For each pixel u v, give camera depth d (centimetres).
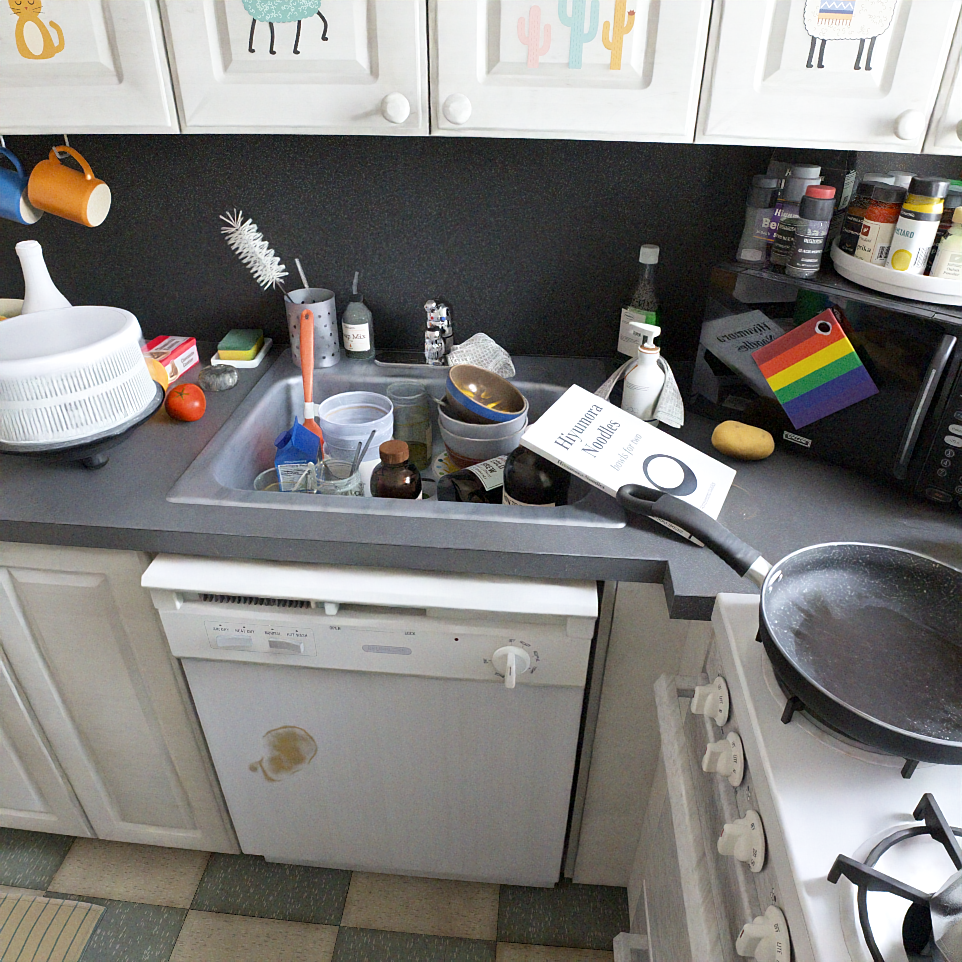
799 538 92.0
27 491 99.1
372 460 113.1
